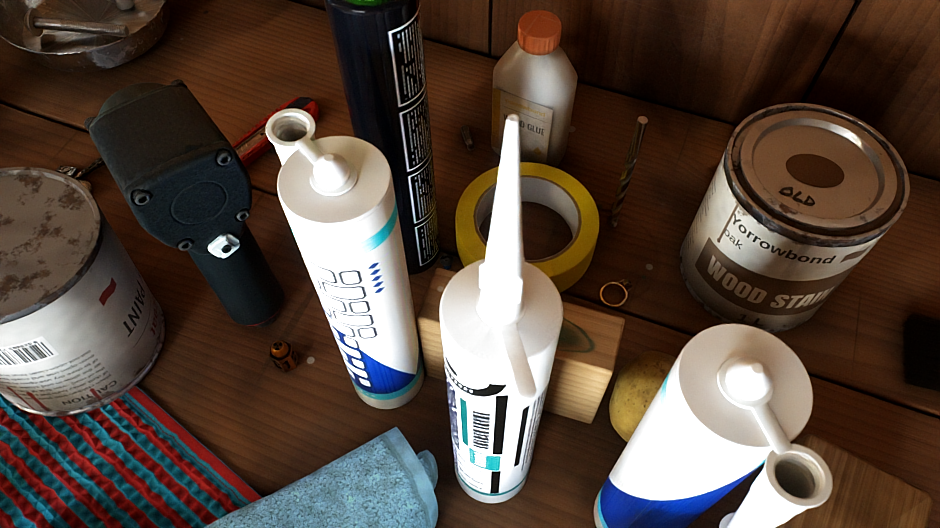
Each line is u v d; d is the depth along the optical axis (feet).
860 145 1.486
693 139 2.010
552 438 1.552
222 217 1.325
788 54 1.821
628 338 1.681
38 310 1.258
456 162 1.954
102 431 1.537
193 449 1.519
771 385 0.846
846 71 1.801
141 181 1.175
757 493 0.842
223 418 1.566
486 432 1.089
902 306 1.737
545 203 1.870
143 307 1.541
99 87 2.081
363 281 1.105
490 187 1.781
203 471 1.495
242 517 1.319
